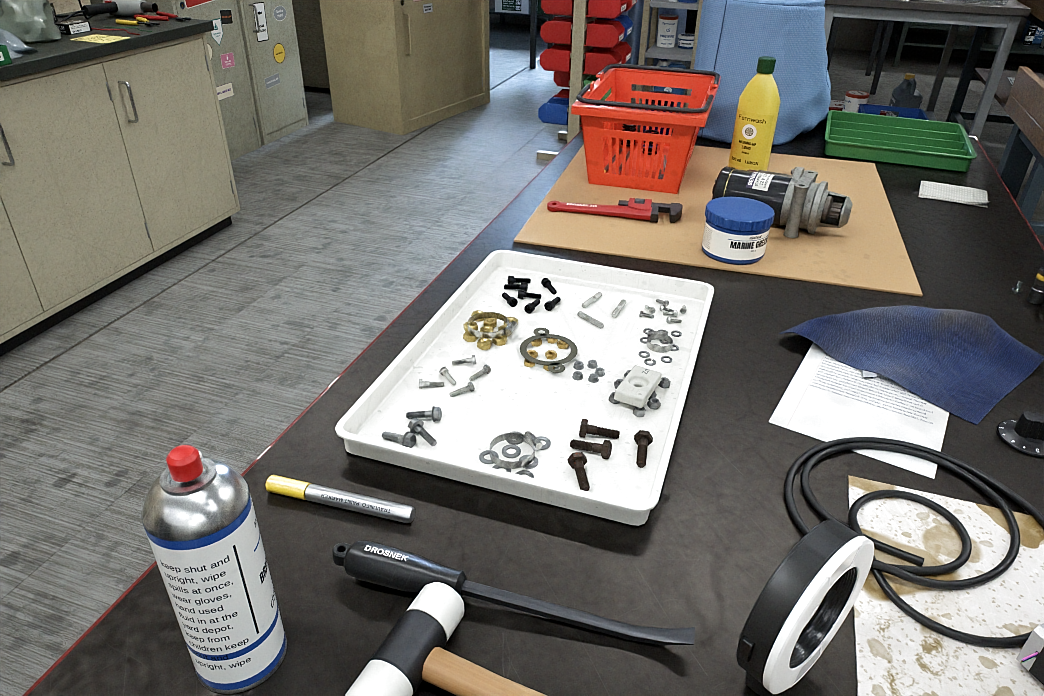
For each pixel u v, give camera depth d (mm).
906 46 6848
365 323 2541
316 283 2784
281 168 3868
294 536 662
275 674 547
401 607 600
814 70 1627
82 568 1627
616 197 1378
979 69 4186
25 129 2213
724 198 1177
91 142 2436
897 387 876
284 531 667
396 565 598
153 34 2555
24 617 1517
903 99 3813
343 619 589
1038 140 1485
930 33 6705
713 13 1595
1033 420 777
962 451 779
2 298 2244
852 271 1130
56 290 2415
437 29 4429
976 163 1600
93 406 2120
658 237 1226
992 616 599
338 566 634
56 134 2312
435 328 933
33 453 1944
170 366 2298
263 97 4102
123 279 2730
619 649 570
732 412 829
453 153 4131
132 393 2176
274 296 2692
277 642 545
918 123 1765
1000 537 673
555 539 665
